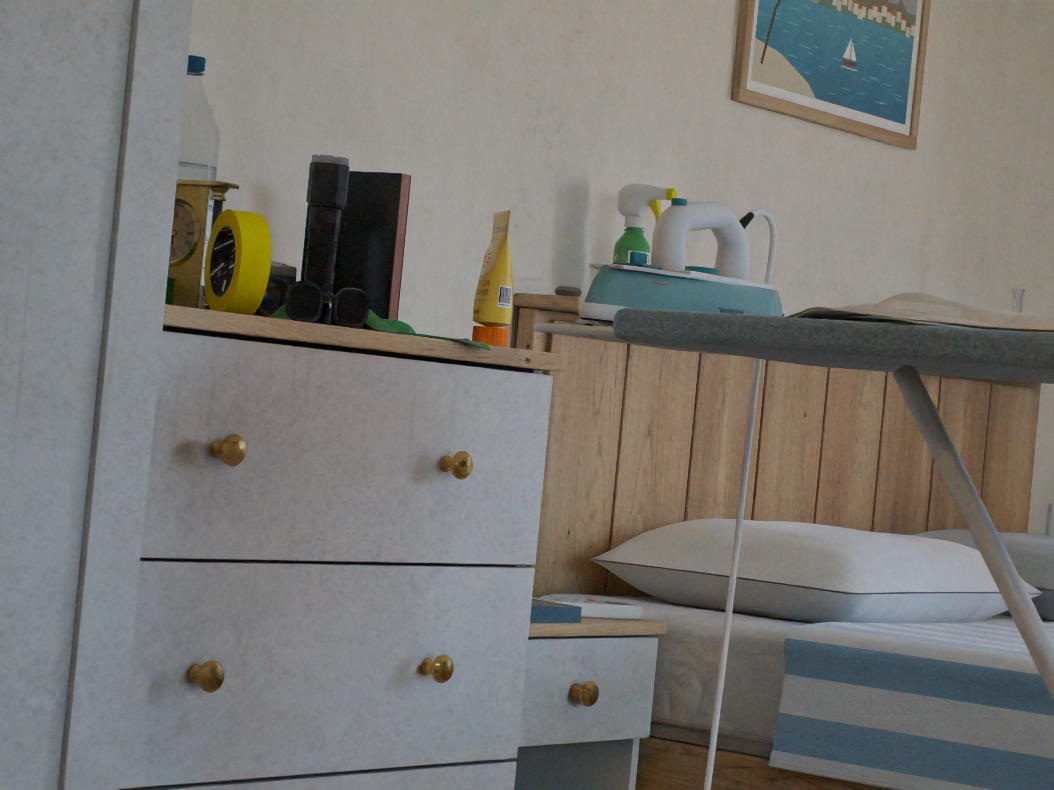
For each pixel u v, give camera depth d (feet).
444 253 12.371
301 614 9.579
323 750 9.727
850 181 15.252
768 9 14.369
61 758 8.040
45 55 7.798
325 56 11.623
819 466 14.865
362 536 9.818
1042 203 17.189
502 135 12.656
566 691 11.449
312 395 9.544
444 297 12.393
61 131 7.867
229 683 9.304
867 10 15.196
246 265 9.359
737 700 11.980
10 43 7.689
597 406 13.114
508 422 10.474
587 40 13.144
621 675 11.772
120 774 8.913
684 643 12.177
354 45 11.770
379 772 9.998
